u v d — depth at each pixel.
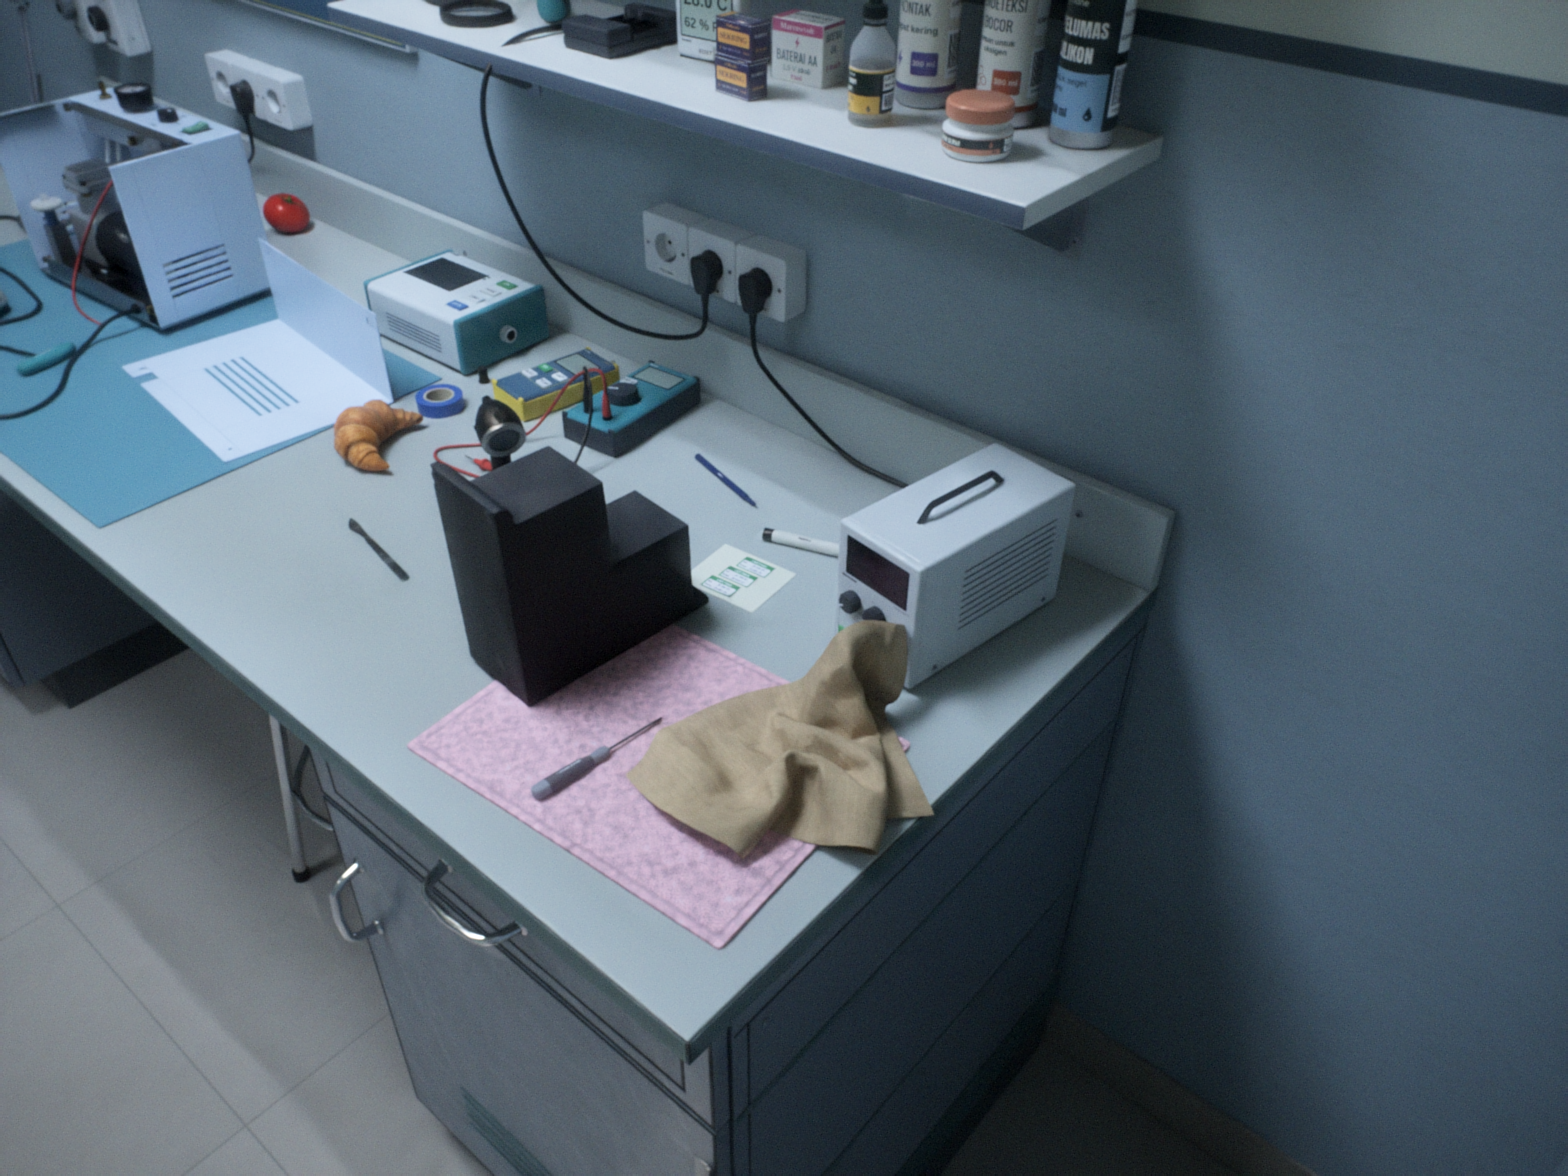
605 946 0.988
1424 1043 1.440
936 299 1.409
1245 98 1.084
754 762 1.137
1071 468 1.393
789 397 1.573
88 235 1.905
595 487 1.126
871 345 1.506
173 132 1.786
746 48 1.187
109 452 1.566
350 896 2.134
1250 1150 1.723
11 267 2.008
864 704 1.147
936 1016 1.410
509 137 1.782
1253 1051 1.637
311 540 1.426
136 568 1.379
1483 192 0.997
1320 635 1.281
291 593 1.347
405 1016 1.566
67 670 2.455
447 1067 1.545
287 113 2.078
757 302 1.515
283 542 1.422
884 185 1.086
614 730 1.178
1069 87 1.085
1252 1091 1.674
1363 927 1.420
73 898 2.124
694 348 1.684
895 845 1.080
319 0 1.908
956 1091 1.626
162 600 1.334
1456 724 1.227
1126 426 1.320
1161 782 1.523
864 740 1.158
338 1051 1.901
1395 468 1.148
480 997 1.318
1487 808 1.247
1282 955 1.523
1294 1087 1.617
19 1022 1.935
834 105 1.210
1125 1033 1.797
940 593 1.176
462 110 1.825
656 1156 1.180
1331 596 1.252
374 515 1.468
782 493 1.516
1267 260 1.137
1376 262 1.075
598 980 0.980
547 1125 1.373
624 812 1.095
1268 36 1.049
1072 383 1.340
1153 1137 1.807
